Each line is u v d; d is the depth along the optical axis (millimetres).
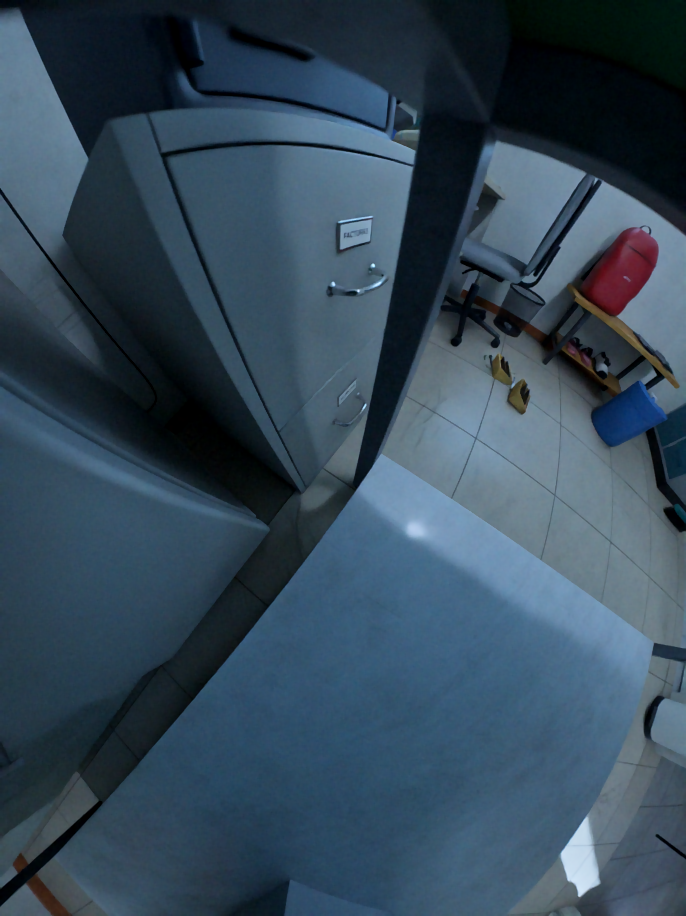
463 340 1019
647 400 492
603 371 755
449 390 851
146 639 254
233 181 77
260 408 271
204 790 142
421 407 807
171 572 256
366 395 659
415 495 430
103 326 342
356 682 280
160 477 221
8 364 61
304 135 75
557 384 930
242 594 533
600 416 763
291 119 60
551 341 1059
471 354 969
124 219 67
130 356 452
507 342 1056
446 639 310
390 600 346
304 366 300
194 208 75
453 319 1112
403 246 110
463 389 858
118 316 362
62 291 215
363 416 778
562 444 755
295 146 80
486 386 875
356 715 250
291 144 81
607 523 590
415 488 436
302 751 212
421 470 699
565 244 593
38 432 69
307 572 368
